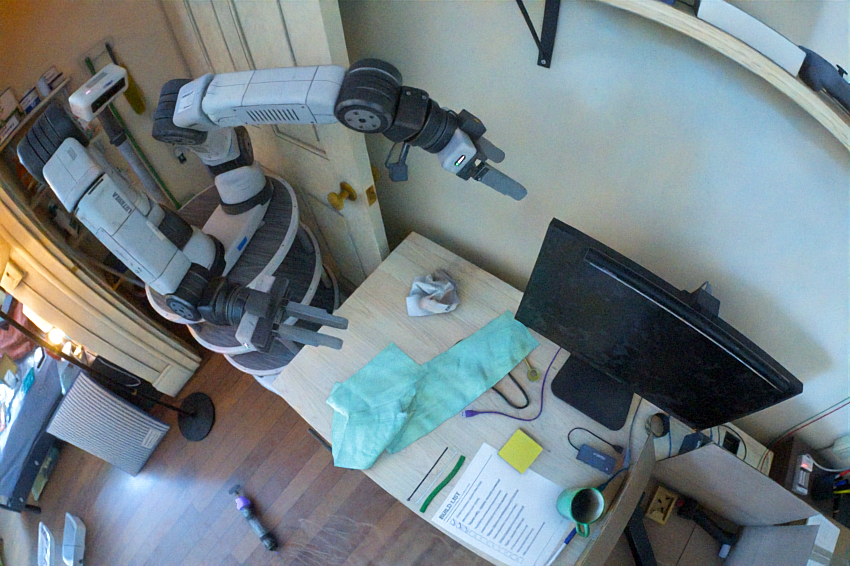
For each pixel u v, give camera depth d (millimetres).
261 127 889
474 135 423
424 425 725
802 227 316
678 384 513
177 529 1089
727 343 334
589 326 582
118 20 771
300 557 1091
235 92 329
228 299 428
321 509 1217
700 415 521
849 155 178
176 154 1543
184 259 415
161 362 1340
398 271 951
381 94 329
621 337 541
